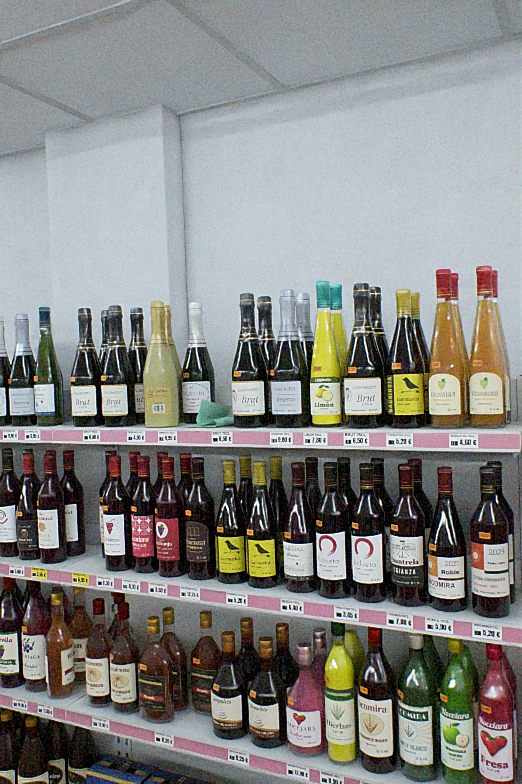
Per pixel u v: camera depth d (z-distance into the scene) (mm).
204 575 1724
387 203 1845
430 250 1801
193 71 1816
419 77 1794
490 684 1418
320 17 1557
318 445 1530
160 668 1781
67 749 2093
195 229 2109
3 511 2009
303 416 1591
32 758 1992
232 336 2069
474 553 1419
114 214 2117
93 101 1993
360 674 1555
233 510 1690
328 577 1552
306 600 1558
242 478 1781
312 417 1591
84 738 2039
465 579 1453
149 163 2053
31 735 2008
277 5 1498
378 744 1527
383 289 1860
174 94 1963
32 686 1987
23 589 2265
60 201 2208
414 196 1813
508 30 1641
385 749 1528
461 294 1771
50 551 1923
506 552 1404
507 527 1409
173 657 1843
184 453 1853
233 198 2047
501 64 1705
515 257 1710
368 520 1509
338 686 1564
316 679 1817
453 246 1774
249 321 1649
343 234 1903
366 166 1866
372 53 1748
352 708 1571
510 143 1704
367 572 1513
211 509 1735
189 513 1725
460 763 1452
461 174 1758
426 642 1592
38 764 1994
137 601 2063
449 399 1426
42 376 1919
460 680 1458
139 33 1601
